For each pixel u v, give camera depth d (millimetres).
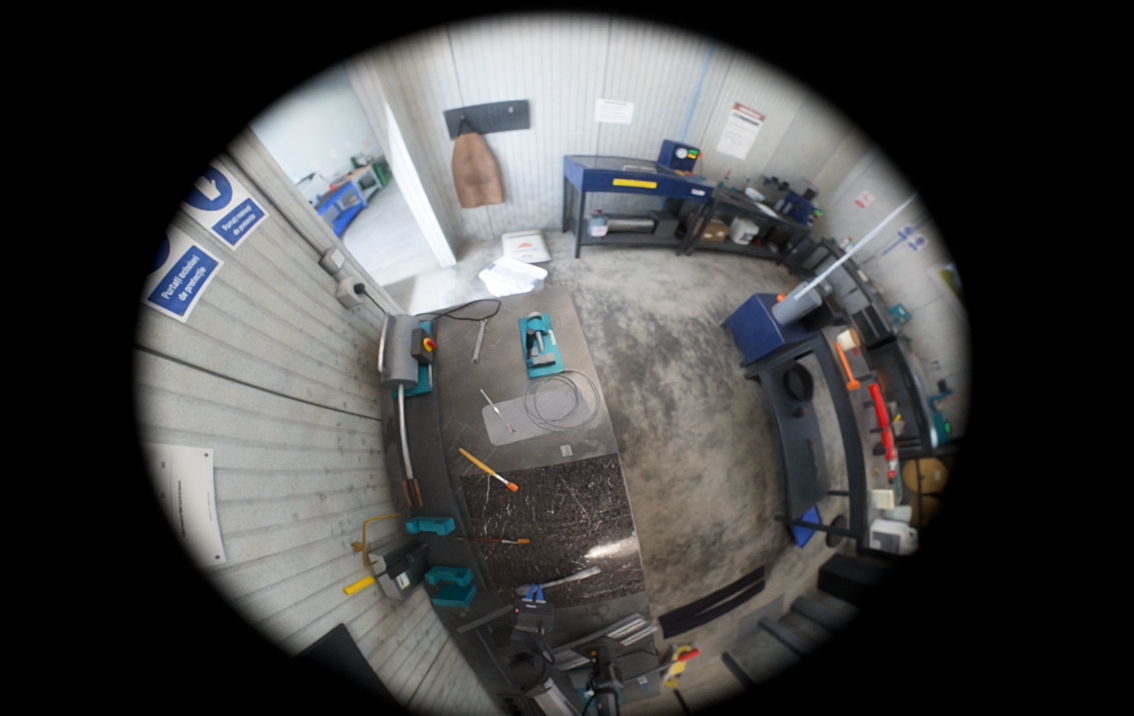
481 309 795
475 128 879
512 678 124
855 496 513
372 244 2357
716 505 1259
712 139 952
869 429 560
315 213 342
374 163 2715
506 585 464
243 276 186
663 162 1245
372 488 513
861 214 844
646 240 1921
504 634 224
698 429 1478
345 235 2609
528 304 799
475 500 573
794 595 715
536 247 1938
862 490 480
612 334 1743
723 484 1315
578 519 554
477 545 520
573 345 741
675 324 1781
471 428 651
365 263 2195
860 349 753
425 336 655
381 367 513
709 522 1212
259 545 118
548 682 120
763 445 1398
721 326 1779
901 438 888
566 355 729
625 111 815
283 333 317
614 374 1631
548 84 585
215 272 120
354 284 522
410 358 605
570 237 2175
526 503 573
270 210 194
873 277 1098
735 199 1325
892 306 954
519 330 762
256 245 195
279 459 250
